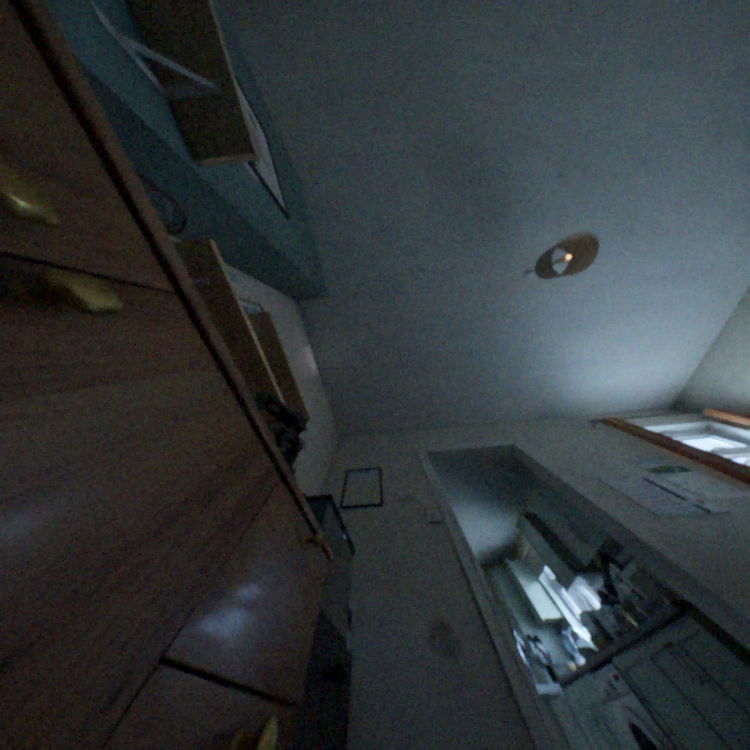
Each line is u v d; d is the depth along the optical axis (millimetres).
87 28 275
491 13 1082
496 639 730
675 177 1411
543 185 1414
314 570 411
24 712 96
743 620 734
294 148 1300
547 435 2033
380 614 835
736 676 891
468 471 2594
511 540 3448
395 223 1493
